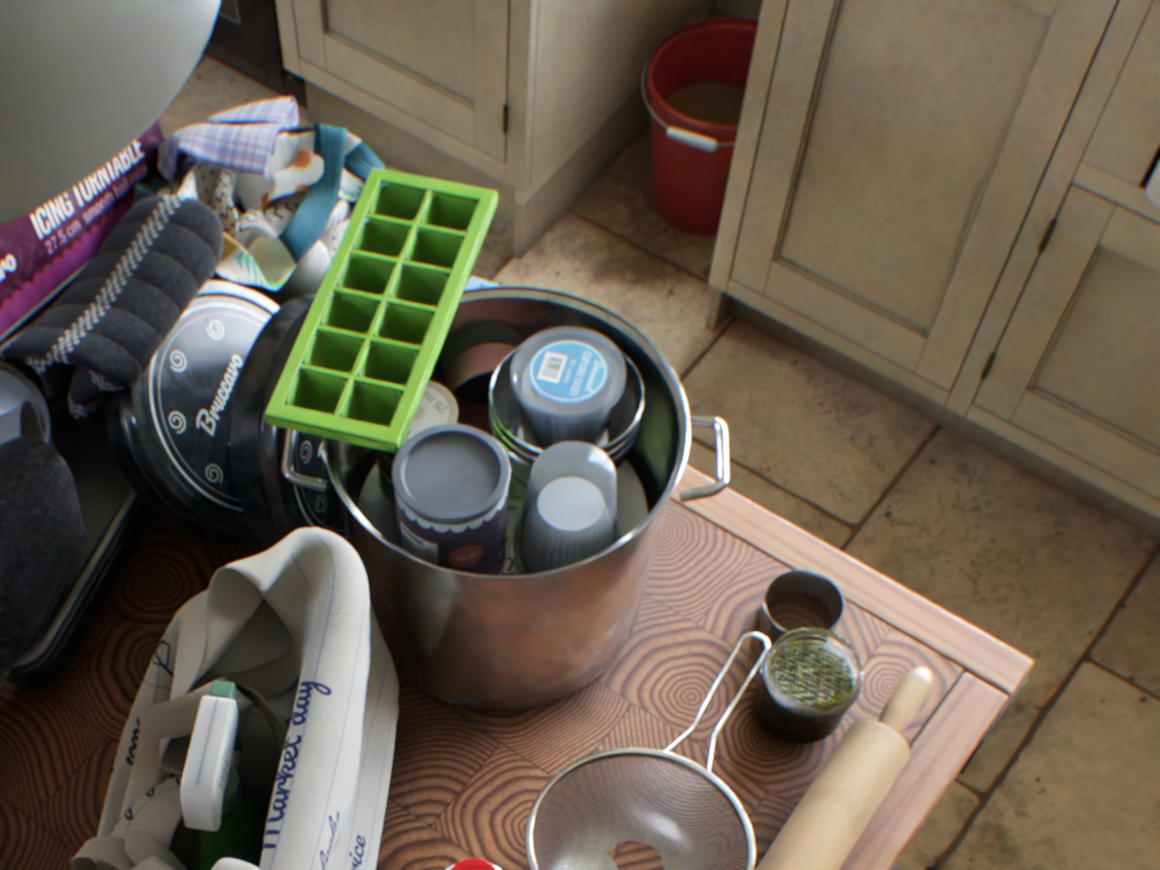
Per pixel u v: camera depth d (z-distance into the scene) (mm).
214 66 2960
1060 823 2216
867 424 2529
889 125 2072
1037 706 2296
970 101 1968
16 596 1209
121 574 1378
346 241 1183
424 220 1197
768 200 2295
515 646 1196
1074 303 2098
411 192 1208
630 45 2589
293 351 1140
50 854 1274
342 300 1168
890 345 2359
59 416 1331
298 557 1046
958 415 2475
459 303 1210
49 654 1256
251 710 1097
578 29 2413
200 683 1086
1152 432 2178
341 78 2652
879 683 1303
